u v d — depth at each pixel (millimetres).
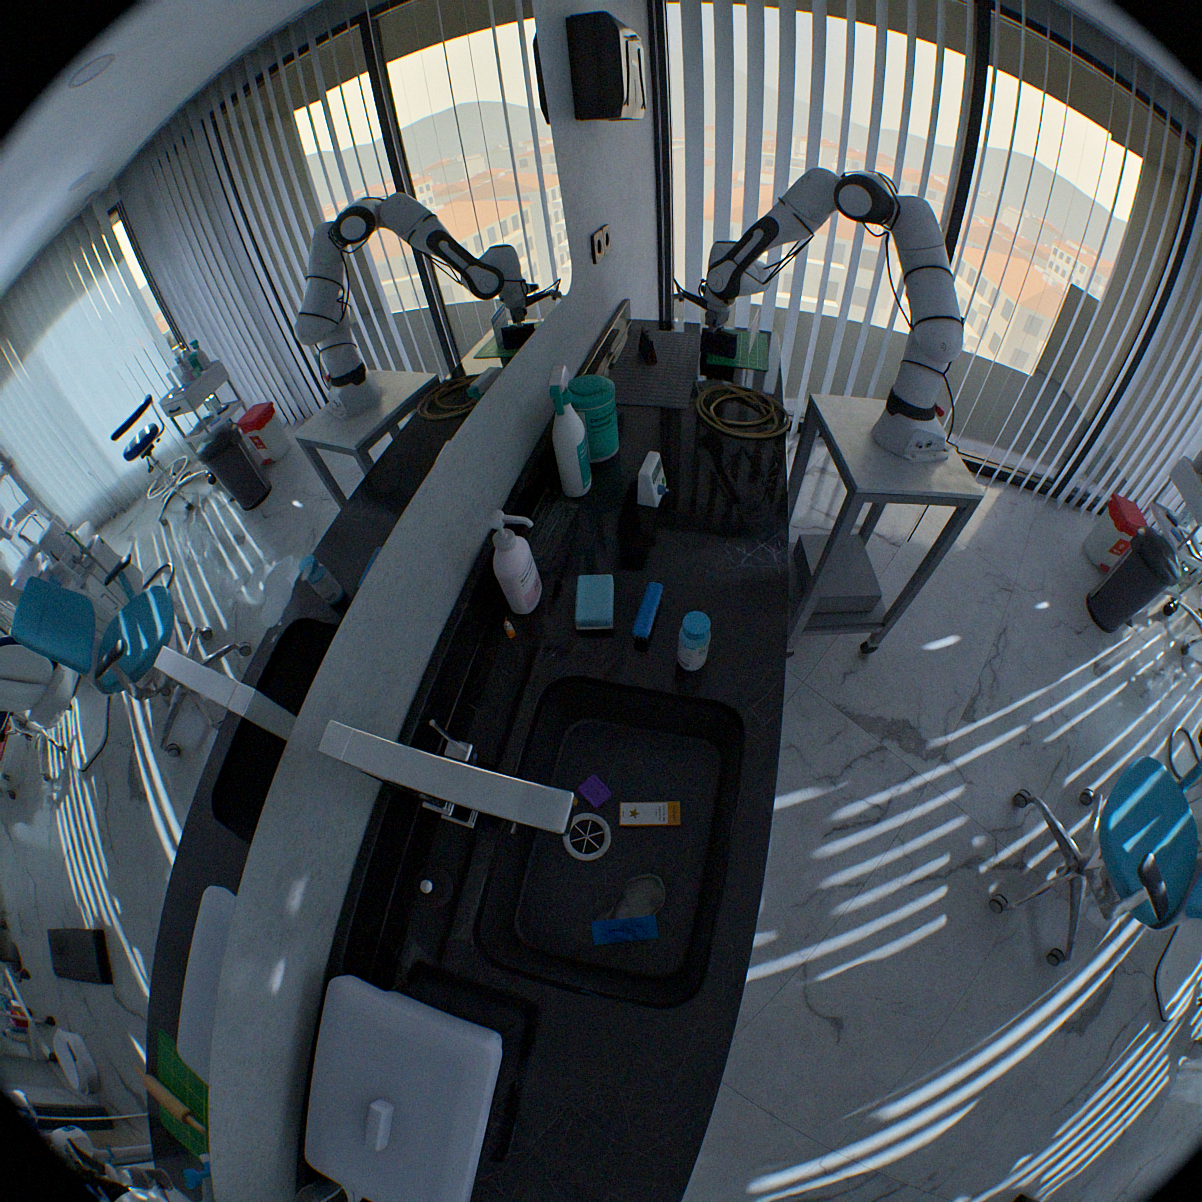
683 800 759
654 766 795
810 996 1043
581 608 737
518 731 667
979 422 2539
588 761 806
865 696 1560
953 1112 678
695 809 750
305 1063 322
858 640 1683
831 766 1438
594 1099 382
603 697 758
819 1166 673
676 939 634
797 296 1679
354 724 488
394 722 572
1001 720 1444
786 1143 753
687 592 781
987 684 1531
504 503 813
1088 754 1298
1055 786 1264
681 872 694
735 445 986
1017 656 1579
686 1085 389
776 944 1149
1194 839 572
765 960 1125
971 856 1199
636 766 797
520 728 669
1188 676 1358
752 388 1118
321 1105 264
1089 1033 656
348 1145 235
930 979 999
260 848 335
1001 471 2114
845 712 1535
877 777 1399
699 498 899
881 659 1633
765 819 578
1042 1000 829
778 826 1350
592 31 433
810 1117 799
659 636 739
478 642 749
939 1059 824
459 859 567
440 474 595
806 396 2639
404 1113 278
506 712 684
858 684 1587
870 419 1083
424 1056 324
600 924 651
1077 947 896
